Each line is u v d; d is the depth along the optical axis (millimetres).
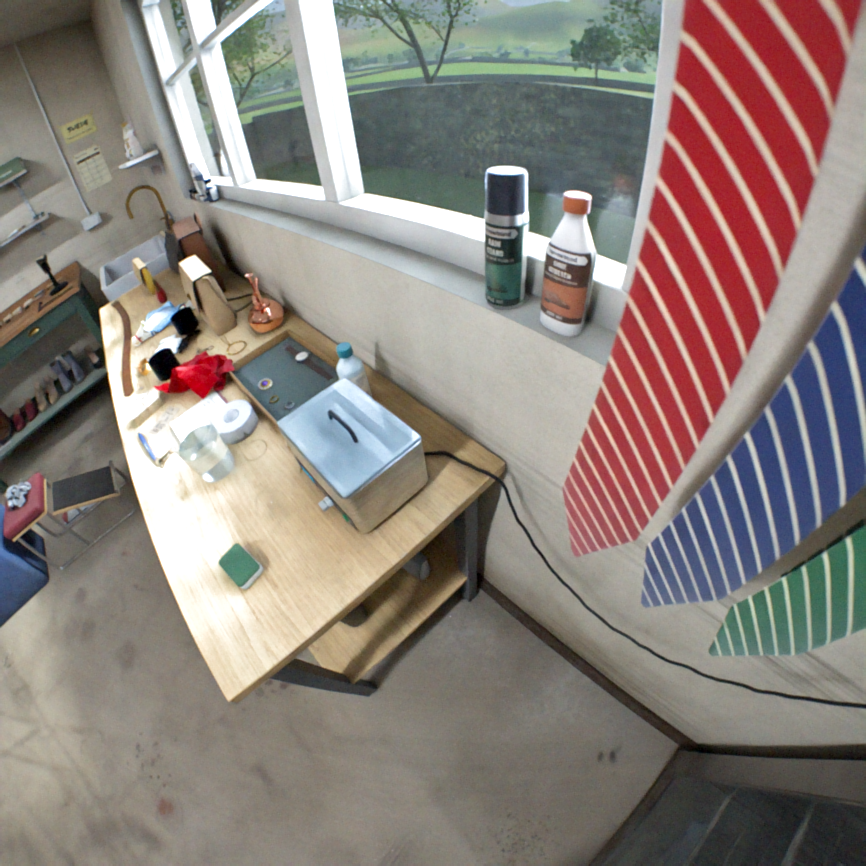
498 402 601
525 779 888
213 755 938
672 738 873
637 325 186
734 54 77
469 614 1283
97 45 1259
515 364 517
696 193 123
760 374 268
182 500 671
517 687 1096
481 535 1024
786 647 205
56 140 1439
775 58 68
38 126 1300
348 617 906
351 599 536
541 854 712
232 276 1346
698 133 107
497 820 805
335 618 525
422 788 893
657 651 671
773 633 211
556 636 1093
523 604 1131
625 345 199
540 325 459
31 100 1175
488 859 718
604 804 793
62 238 1820
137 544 1523
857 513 237
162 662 1159
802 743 425
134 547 1512
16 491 1213
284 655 480
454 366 633
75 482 1470
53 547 1499
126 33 826
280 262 946
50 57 1105
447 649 1205
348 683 869
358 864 716
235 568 552
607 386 227
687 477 395
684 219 134
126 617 1275
